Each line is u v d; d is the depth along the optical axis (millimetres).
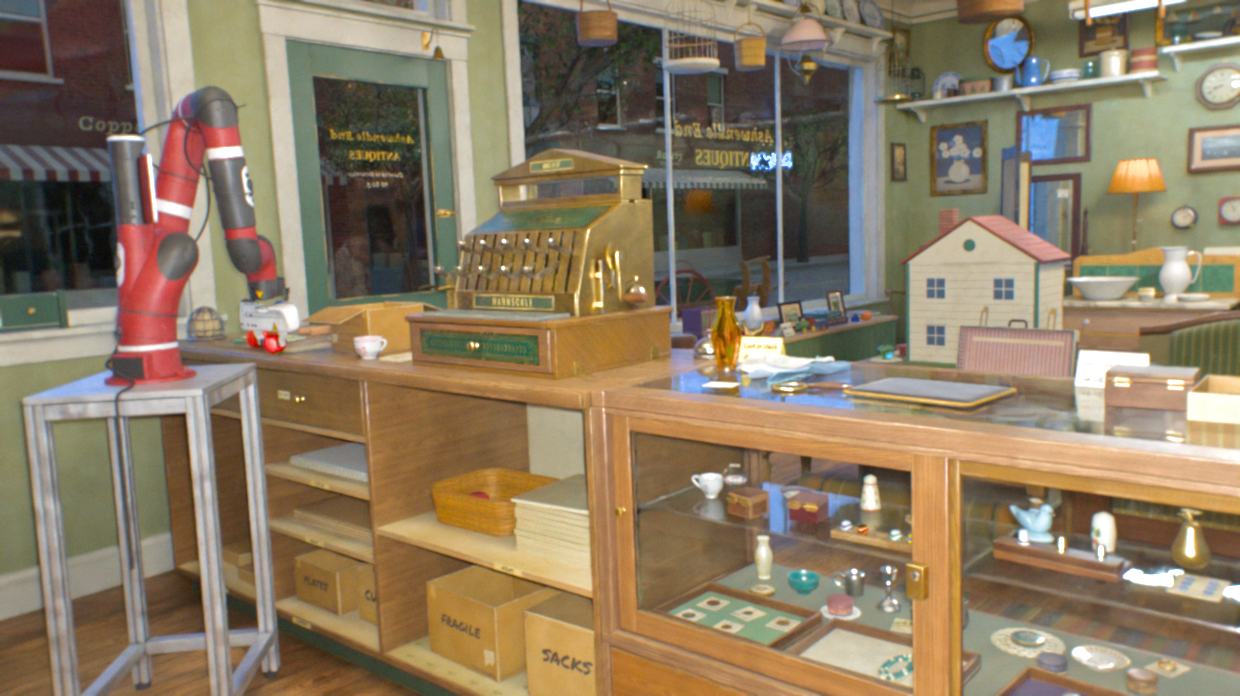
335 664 2910
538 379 2233
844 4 7456
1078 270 5672
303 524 3032
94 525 3611
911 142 8522
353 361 2689
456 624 2603
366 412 2622
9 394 3384
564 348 2222
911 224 8608
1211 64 7030
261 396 2980
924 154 8459
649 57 8573
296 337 3334
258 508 2778
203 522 2350
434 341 2480
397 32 4461
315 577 3051
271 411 2951
